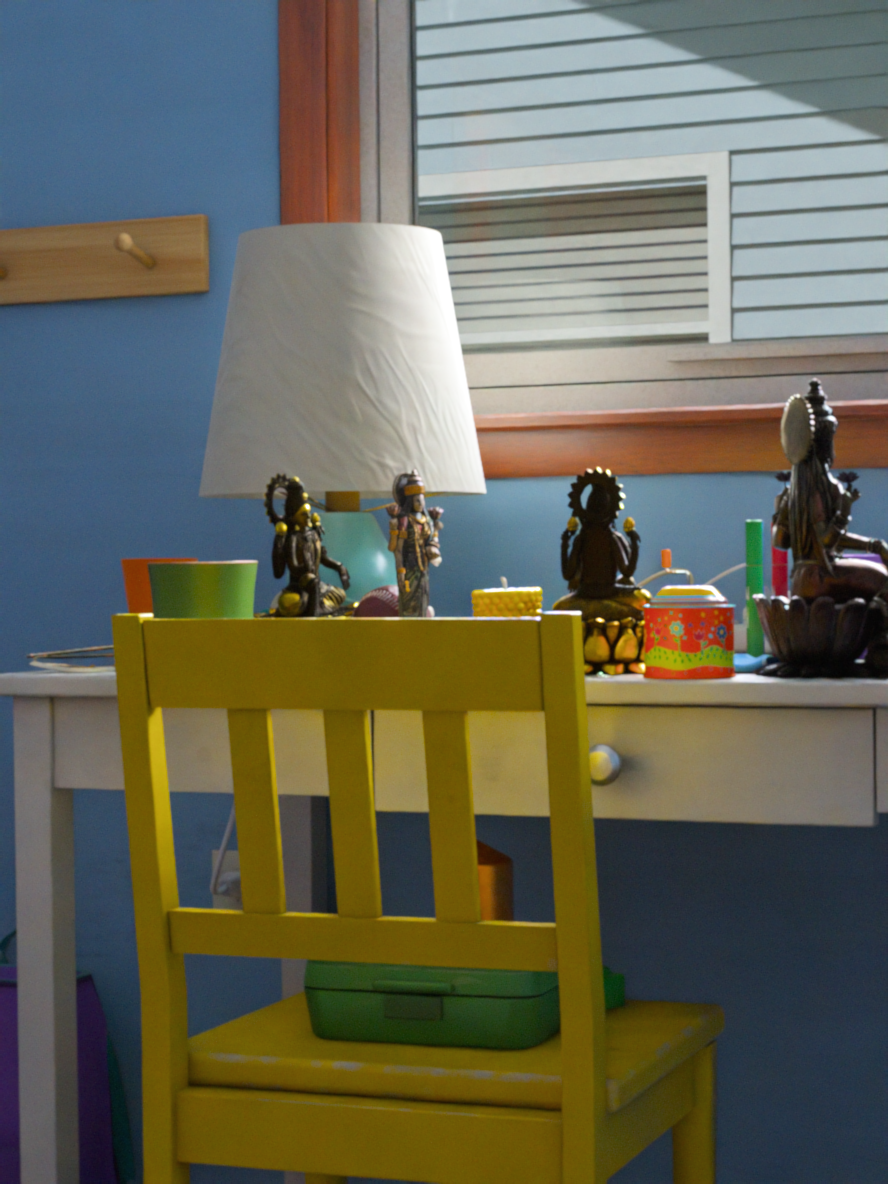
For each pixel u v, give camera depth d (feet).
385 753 6.974
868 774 6.420
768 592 8.336
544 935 6.104
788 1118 8.514
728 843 8.584
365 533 8.323
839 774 6.451
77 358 9.605
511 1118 6.185
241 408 8.116
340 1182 7.533
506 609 7.066
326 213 9.149
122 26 9.500
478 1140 6.215
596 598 6.994
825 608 6.512
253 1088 6.554
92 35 9.554
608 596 6.982
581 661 5.999
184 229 9.348
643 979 8.717
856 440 8.349
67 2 9.597
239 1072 6.541
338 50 9.160
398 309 8.090
